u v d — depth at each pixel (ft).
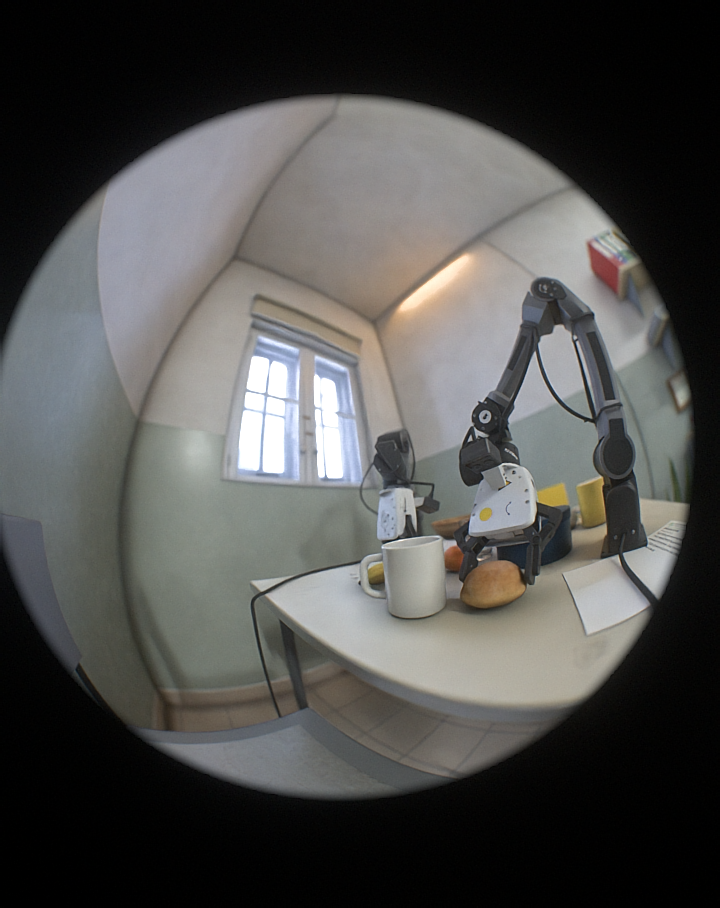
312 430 3.850
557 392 2.318
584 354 0.474
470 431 0.870
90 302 0.386
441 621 0.496
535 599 0.367
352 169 1.799
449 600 0.642
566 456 2.146
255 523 2.480
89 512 0.786
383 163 1.550
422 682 0.231
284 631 1.012
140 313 1.119
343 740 0.295
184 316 2.551
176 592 1.521
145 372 1.777
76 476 0.646
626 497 0.231
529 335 0.715
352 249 4.260
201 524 2.052
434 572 0.612
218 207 1.162
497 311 3.263
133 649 0.679
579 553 0.444
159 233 0.622
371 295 5.905
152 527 1.649
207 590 1.766
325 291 5.661
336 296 5.888
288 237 3.685
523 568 0.647
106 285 0.452
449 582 0.845
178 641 1.207
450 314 4.375
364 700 1.358
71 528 0.502
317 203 2.782
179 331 2.533
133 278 0.711
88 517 0.760
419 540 0.855
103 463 1.078
